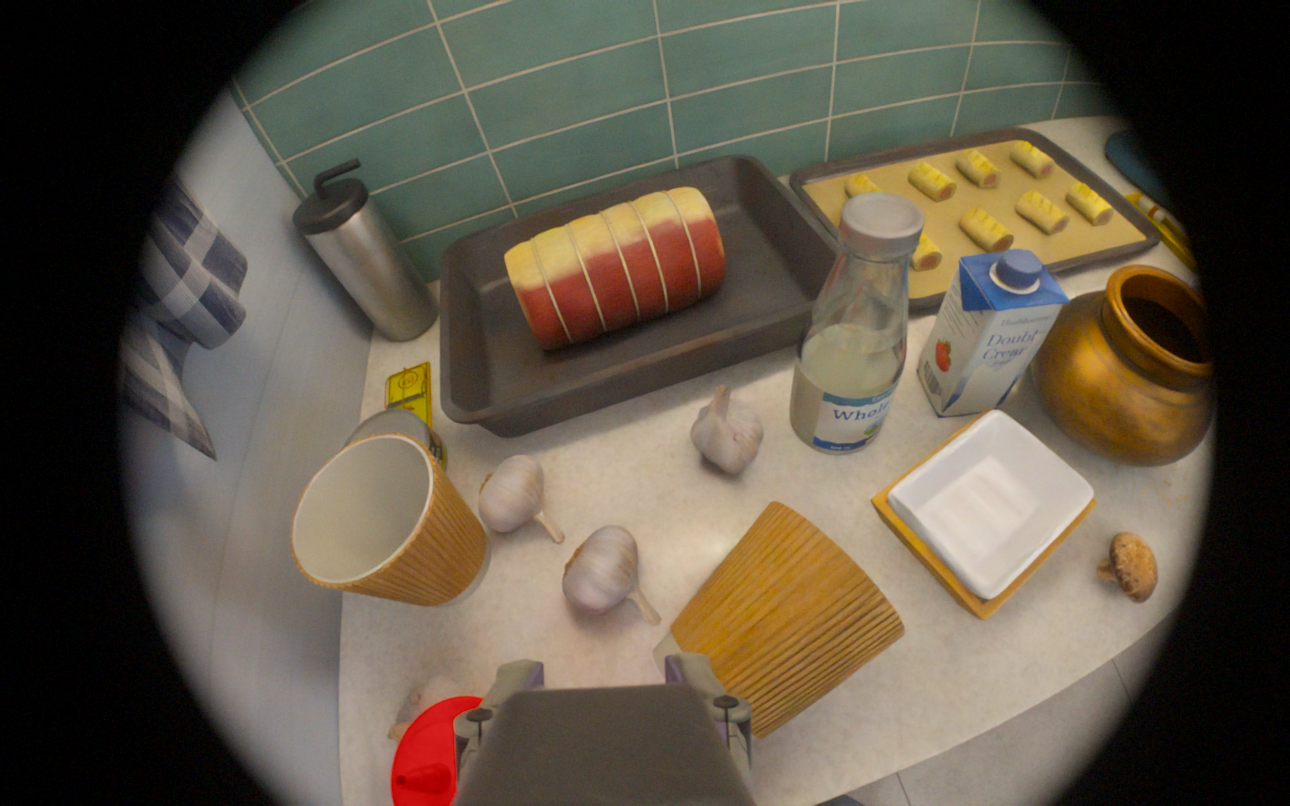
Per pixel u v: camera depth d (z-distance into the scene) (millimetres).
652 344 467
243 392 323
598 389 396
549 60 433
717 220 567
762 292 486
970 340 312
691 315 482
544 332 430
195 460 263
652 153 537
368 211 426
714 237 427
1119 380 277
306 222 395
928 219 514
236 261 266
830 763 260
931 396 381
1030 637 278
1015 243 475
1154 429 266
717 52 467
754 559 252
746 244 533
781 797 254
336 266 437
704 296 474
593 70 451
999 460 323
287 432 361
